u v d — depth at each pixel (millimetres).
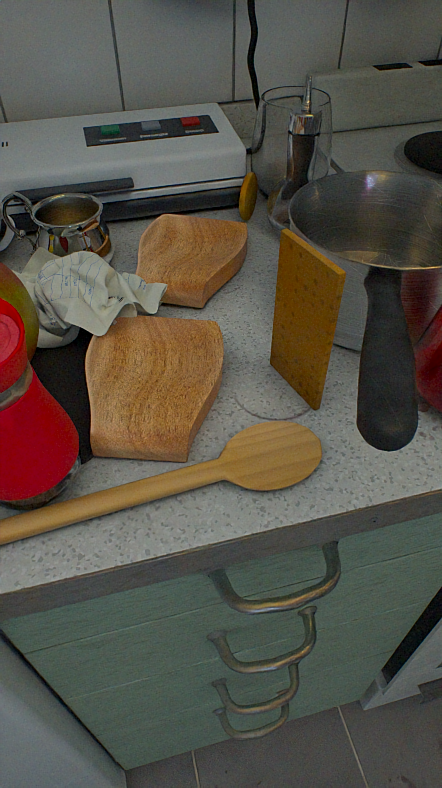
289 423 352
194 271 467
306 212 462
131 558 301
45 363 412
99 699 572
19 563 300
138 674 545
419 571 534
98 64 638
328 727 1010
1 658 406
